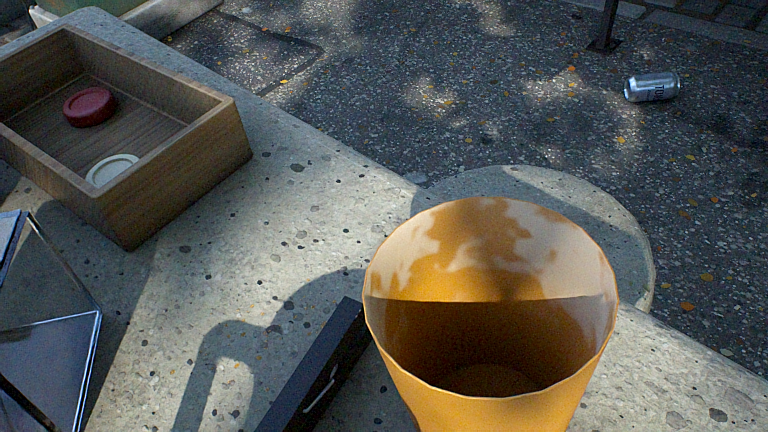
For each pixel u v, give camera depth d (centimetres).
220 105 37.3
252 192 38.4
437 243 23.1
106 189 33.2
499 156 149.1
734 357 106.6
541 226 21.9
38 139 44.4
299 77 183.8
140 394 29.5
